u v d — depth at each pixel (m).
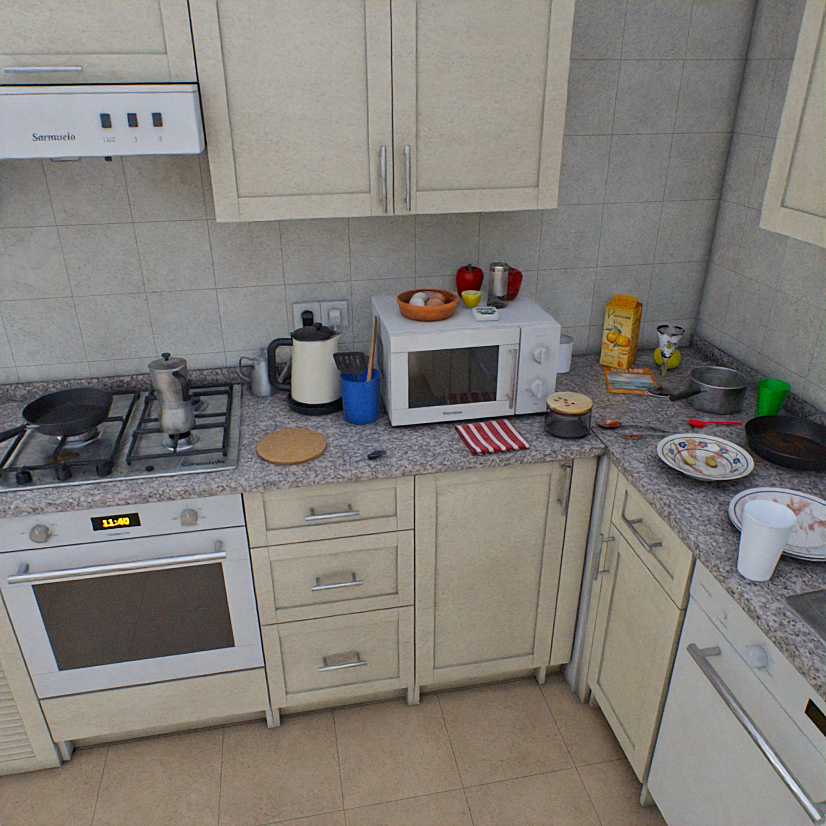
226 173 1.596
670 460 1.653
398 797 1.878
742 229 2.120
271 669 1.951
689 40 1.981
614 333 2.212
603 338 2.240
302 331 1.925
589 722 2.091
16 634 1.739
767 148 1.981
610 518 1.841
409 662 2.041
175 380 1.693
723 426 1.881
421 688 2.184
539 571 1.991
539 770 1.948
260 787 1.906
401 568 1.880
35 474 1.661
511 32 1.586
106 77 1.468
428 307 1.814
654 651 1.683
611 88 1.999
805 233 1.428
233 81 1.524
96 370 2.077
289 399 2.003
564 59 1.626
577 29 1.912
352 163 1.646
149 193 1.890
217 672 1.918
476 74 1.612
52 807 1.855
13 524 1.604
